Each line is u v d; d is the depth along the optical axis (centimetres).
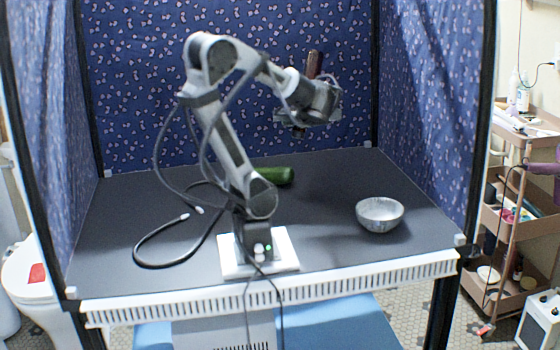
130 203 122.6
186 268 95.6
